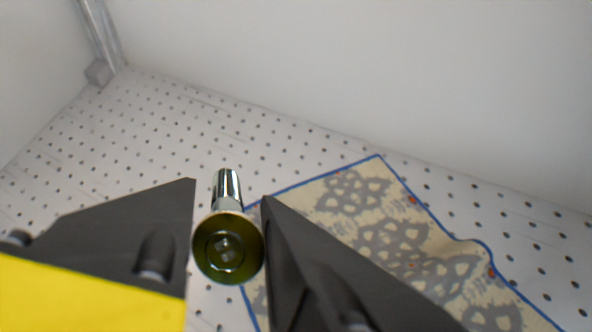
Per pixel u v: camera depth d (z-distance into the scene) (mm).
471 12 289
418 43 332
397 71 364
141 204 87
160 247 72
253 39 444
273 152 468
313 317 62
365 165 434
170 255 69
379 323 58
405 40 337
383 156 449
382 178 419
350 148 458
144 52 604
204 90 579
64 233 66
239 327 326
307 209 402
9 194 471
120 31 599
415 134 409
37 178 486
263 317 328
